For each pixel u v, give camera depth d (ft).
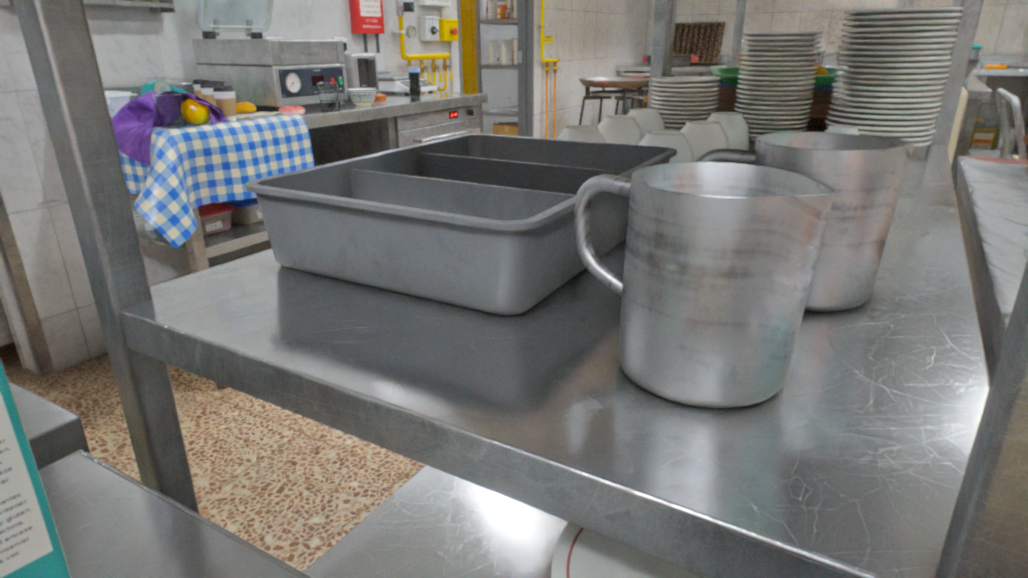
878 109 3.332
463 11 25.029
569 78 17.475
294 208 1.598
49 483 1.252
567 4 16.639
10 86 6.745
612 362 1.215
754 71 3.699
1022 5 16.727
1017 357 0.594
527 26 15.386
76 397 7.058
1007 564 0.649
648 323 1.056
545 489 0.953
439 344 1.291
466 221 1.322
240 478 5.729
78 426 1.476
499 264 1.349
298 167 7.326
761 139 1.518
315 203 1.553
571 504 0.936
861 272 1.401
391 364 1.212
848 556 0.761
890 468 0.915
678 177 1.195
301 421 6.575
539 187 2.042
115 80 7.593
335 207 1.524
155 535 1.118
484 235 1.337
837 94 3.577
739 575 0.824
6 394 0.682
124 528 1.135
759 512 0.830
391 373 1.179
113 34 7.491
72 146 1.332
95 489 1.234
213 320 1.408
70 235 7.473
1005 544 0.644
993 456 0.626
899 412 1.051
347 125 9.267
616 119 3.244
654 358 1.063
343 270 1.602
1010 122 17.564
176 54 8.150
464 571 2.260
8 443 0.692
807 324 1.374
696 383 1.035
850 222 1.349
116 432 6.421
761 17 19.814
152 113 6.484
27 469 0.712
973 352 1.251
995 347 2.110
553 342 1.297
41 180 7.129
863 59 3.254
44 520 0.737
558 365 1.205
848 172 1.312
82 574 1.039
